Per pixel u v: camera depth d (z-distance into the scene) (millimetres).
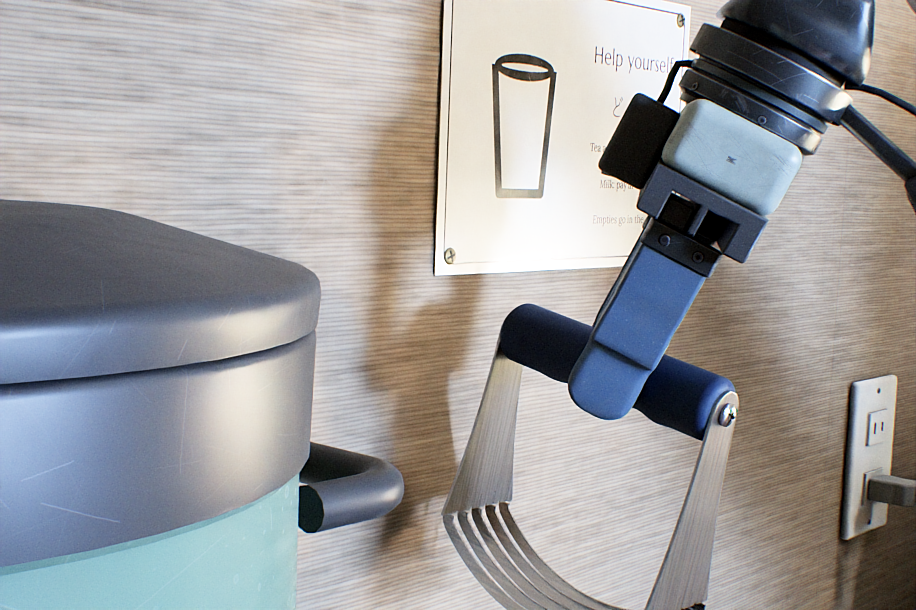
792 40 522
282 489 261
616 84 731
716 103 533
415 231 628
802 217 908
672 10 764
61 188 487
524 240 686
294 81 563
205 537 231
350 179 593
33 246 224
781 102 527
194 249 256
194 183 531
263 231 559
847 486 995
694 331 820
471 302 663
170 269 233
